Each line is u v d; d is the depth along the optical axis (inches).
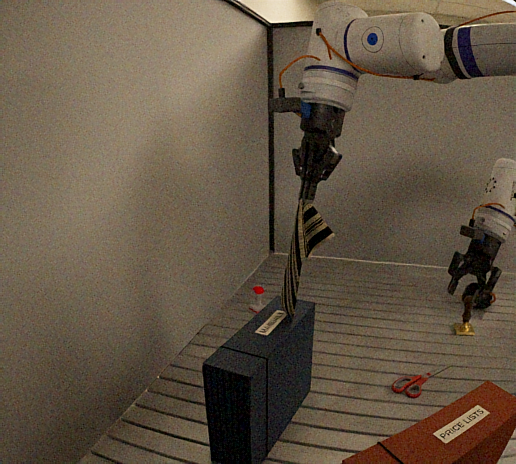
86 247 28.33
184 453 29.35
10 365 21.53
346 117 64.38
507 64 21.41
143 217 35.24
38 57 21.49
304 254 28.02
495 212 34.18
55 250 25.30
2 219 20.79
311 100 26.94
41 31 21.13
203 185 46.28
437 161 61.75
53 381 25.28
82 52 25.26
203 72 43.41
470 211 62.16
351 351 43.30
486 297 50.12
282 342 28.43
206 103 44.98
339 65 25.71
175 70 37.70
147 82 33.51
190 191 43.36
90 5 24.86
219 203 51.09
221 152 50.31
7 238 21.27
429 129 60.73
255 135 62.10
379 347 43.88
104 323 30.84
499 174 34.61
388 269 66.12
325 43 25.72
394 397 35.26
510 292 55.11
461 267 36.74
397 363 40.55
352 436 30.82
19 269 22.32
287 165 69.78
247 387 24.80
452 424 18.94
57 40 22.71
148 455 28.91
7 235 21.25
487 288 33.91
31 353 23.35
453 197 62.49
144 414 33.72
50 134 23.77
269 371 26.98
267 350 27.22
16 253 22.03
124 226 32.65
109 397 31.62
